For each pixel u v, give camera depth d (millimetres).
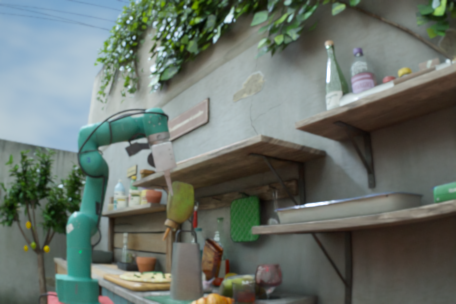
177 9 2124
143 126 1115
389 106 797
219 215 1590
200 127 1859
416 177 847
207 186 1712
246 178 1473
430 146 821
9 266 3073
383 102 774
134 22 2866
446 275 694
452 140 761
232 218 1424
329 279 1031
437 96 714
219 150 1120
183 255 1055
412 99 745
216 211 1615
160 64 2494
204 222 1684
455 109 759
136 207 1930
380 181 949
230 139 1615
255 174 1429
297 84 1306
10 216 2748
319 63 1223
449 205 495
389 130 947
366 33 1054
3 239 3118
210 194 1679
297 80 1308
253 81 1536
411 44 899
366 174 995
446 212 499
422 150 843
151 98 2519
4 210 2854
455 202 485
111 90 3568
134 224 2358
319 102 1200
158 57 2151
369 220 640
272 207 1315
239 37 1682
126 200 2308
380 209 676
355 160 1038
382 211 673
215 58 1842
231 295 1062
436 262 734
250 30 1613
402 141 904
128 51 2915
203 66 1938
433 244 758
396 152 917
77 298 835
